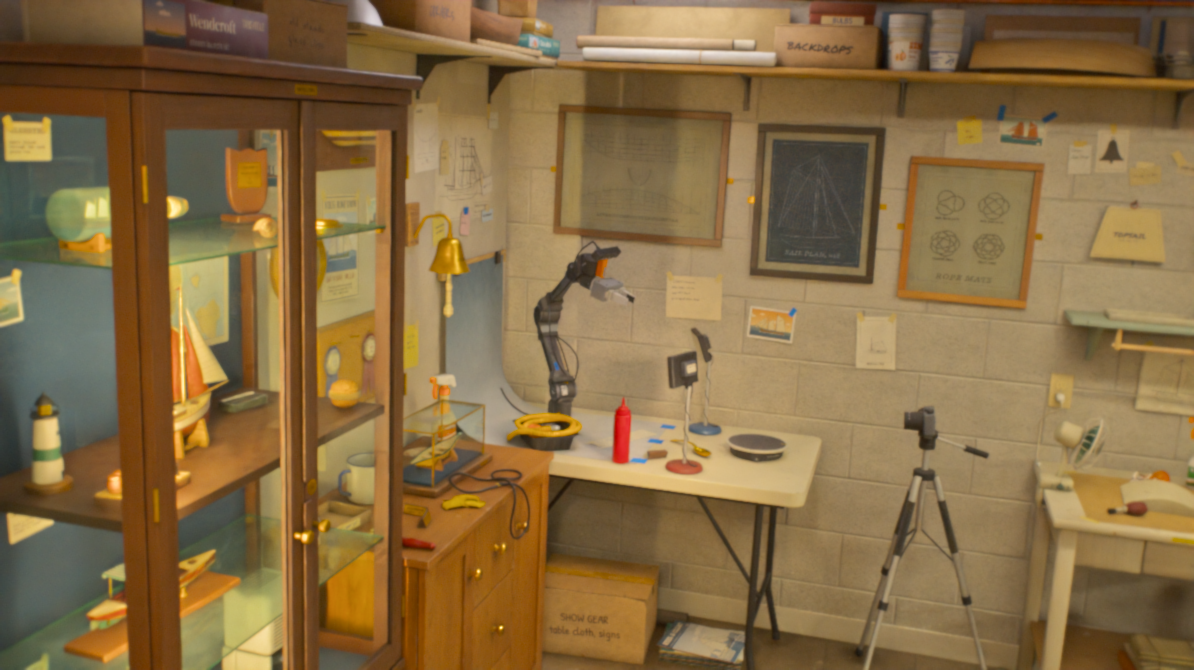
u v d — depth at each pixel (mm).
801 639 3924
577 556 3966
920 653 3850
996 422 3653
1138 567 3063
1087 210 3463
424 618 2528
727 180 3762
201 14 1713
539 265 4012
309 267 1928
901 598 3848
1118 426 3548
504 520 2991
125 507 1614
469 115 3601
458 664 2783
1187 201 3379
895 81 3545
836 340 3756
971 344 3633
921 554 3801
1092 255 3458
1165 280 3435
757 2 3636
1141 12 3326
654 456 3471
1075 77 3136
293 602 1999
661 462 3447
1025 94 3456
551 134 3913
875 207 3626
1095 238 3471
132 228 1526
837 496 3849
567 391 3769
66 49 1480
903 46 3261
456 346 3609
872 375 3742
